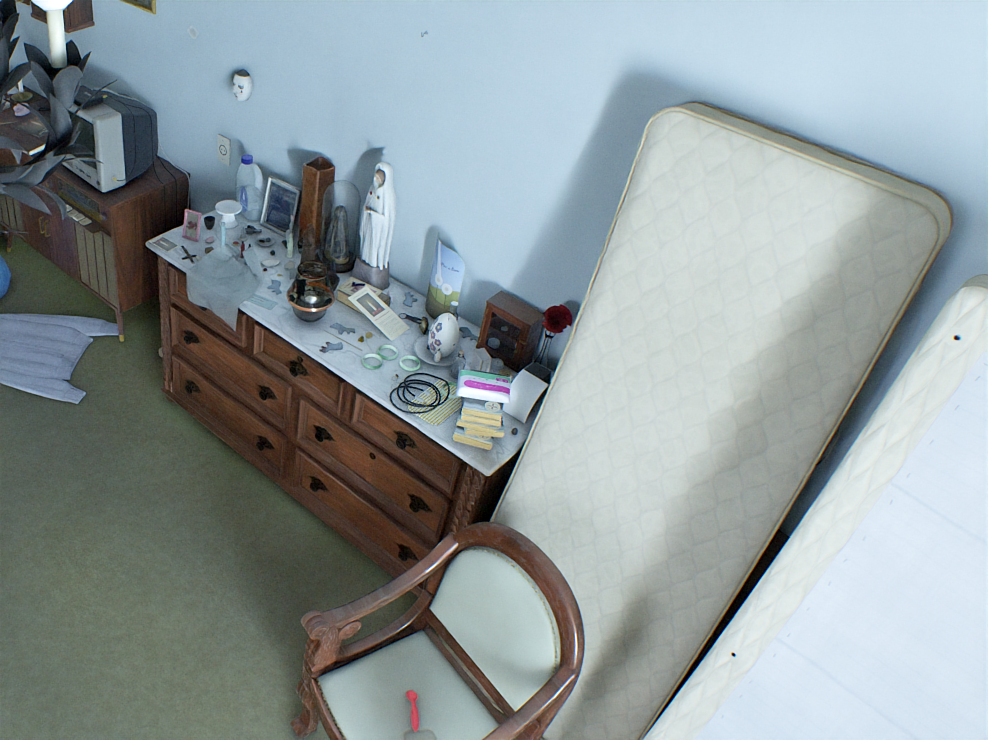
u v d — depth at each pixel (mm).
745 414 2084
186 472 3608
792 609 1778
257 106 3387
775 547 2423
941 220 1661
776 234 1910
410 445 2798
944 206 1721
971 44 1612
